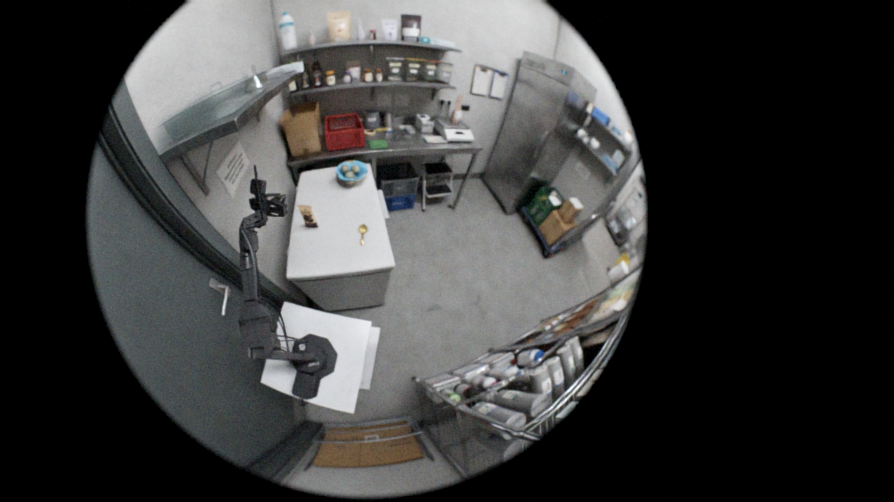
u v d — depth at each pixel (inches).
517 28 33.16
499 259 67.04
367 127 65.00
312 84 54.05
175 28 5.95
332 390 21.35
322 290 39.80
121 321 4.97
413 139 60.30
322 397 20.43
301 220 41.43
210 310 19.85
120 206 7.55
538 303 51.53
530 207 74.88
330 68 51.13
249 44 24.80
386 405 37.63
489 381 21.87
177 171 13.78
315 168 84.06
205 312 18.64
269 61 37.08
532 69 39.79
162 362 7.85
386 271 35.77
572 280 53.27
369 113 65.08
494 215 82.50
